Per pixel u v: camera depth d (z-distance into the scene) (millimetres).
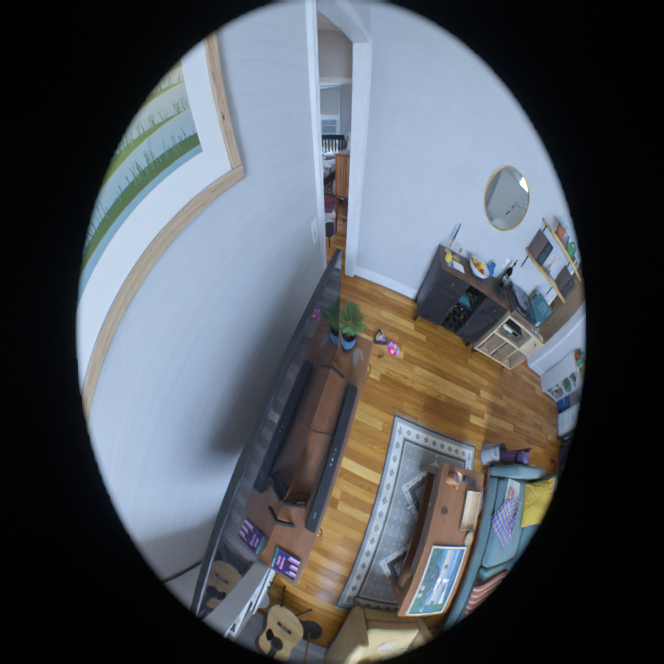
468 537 558
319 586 767
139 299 158
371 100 828
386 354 1766
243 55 124
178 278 236
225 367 438
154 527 142
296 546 608
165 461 233
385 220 1587
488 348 1548
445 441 1287
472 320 1433
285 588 731
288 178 469
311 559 900
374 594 692
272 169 388
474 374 1575
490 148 574
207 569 128
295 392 431
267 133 312
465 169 834
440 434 1326
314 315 421
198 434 355
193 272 269
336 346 965
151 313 189
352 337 1081
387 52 479
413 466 1227
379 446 1347
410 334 1871
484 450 1112
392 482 1185
